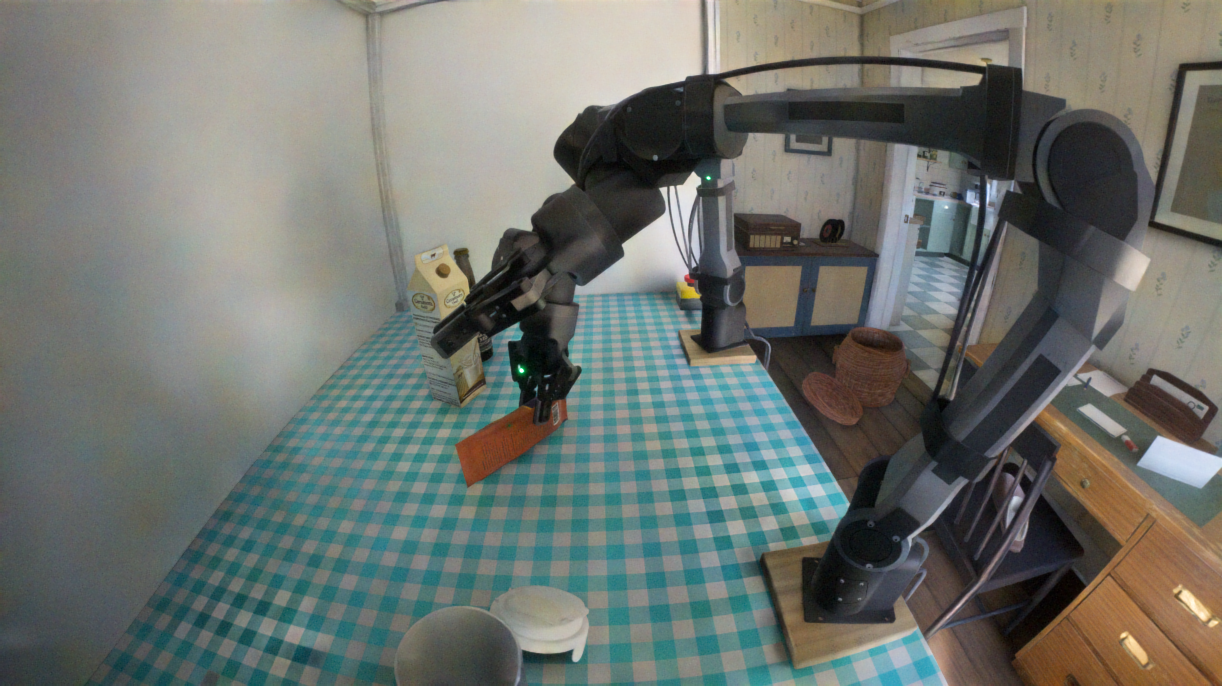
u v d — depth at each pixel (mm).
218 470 437
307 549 396
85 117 211
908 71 1948
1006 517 804
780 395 706
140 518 284
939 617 801
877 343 2348
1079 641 553
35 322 184
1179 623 340
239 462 486
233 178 476
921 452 247
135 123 277
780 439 600
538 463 569
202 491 398
